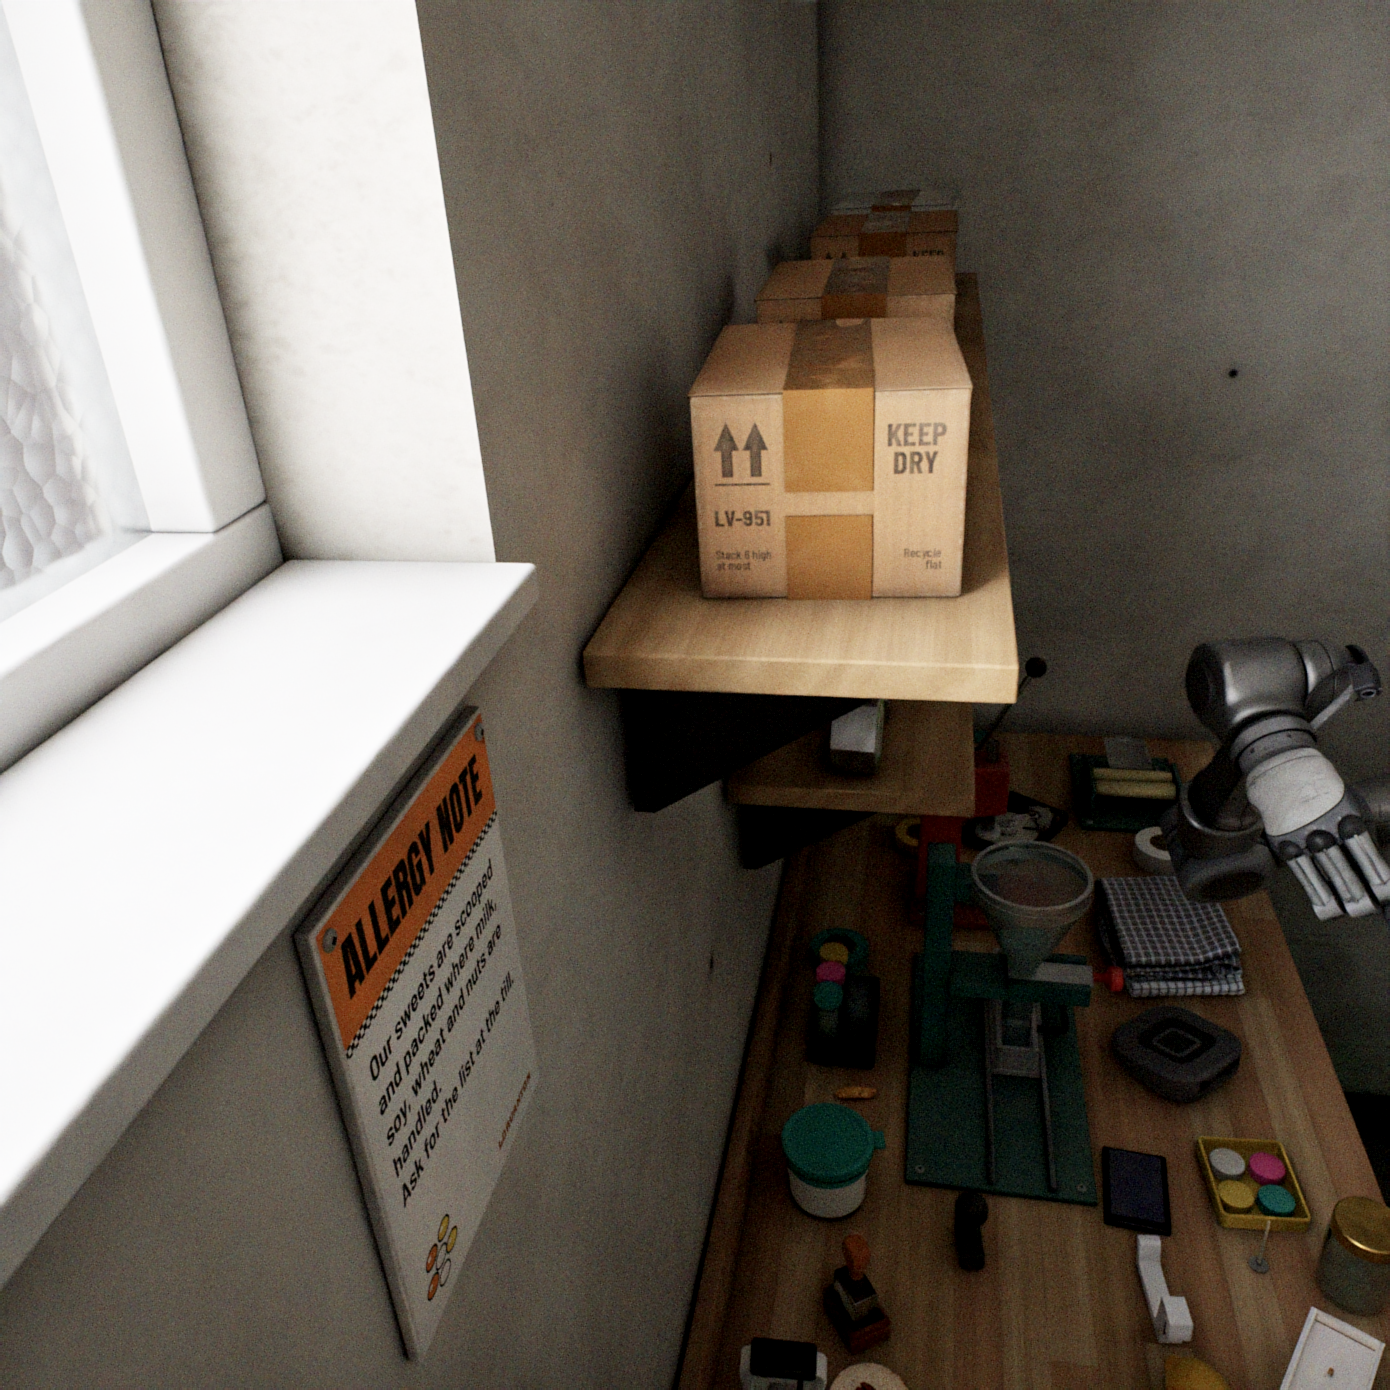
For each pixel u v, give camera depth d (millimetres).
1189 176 1657
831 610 666
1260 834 1266
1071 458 1869
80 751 384
